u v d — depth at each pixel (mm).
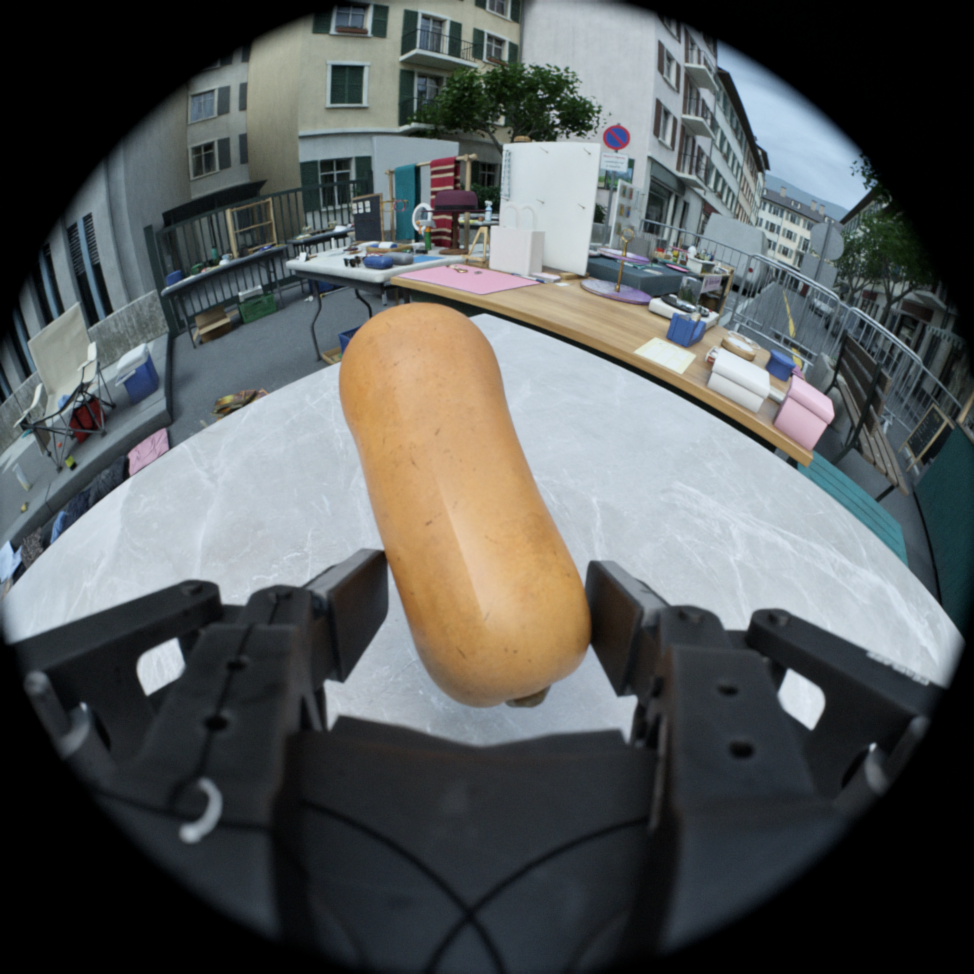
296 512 263
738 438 368
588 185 778
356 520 261
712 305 3101
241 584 212
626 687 61
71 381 1171
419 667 187
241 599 204
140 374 1542
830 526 267
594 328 652
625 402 401
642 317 761
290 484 285
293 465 302
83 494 1106
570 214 887
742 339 791
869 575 216
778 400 510
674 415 390
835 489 528
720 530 265
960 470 764
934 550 944
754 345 774
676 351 613
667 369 542
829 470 576
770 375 617
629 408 392
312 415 360
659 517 274
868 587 206
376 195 1435
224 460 305
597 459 322
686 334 620
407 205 1519
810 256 2736
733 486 305
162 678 147
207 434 338
